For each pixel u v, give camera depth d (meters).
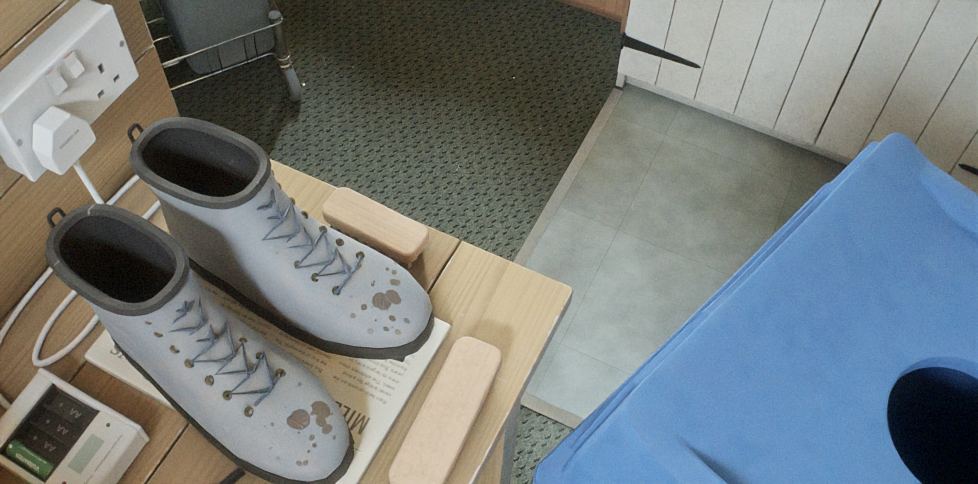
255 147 0.717
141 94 0.879
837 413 0.698
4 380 0.775
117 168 0.889
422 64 2.086
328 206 0.853
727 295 0.761
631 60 1.952
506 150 1.934
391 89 2.036
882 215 0.790
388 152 1.924
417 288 0.769
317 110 1.993
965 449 1.041
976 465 1.041
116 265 0.733
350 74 2.062
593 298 1.716
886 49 1.621
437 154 1.924
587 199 1.857
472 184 1.877
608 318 1.690
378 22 2.170
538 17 2.193
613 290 1.727
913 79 1.641
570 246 1.786
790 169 1.919
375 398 0.764
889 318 0.750
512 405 0.776
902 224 0.794
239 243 0.723
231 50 1.870
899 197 0.803
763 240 1.805
